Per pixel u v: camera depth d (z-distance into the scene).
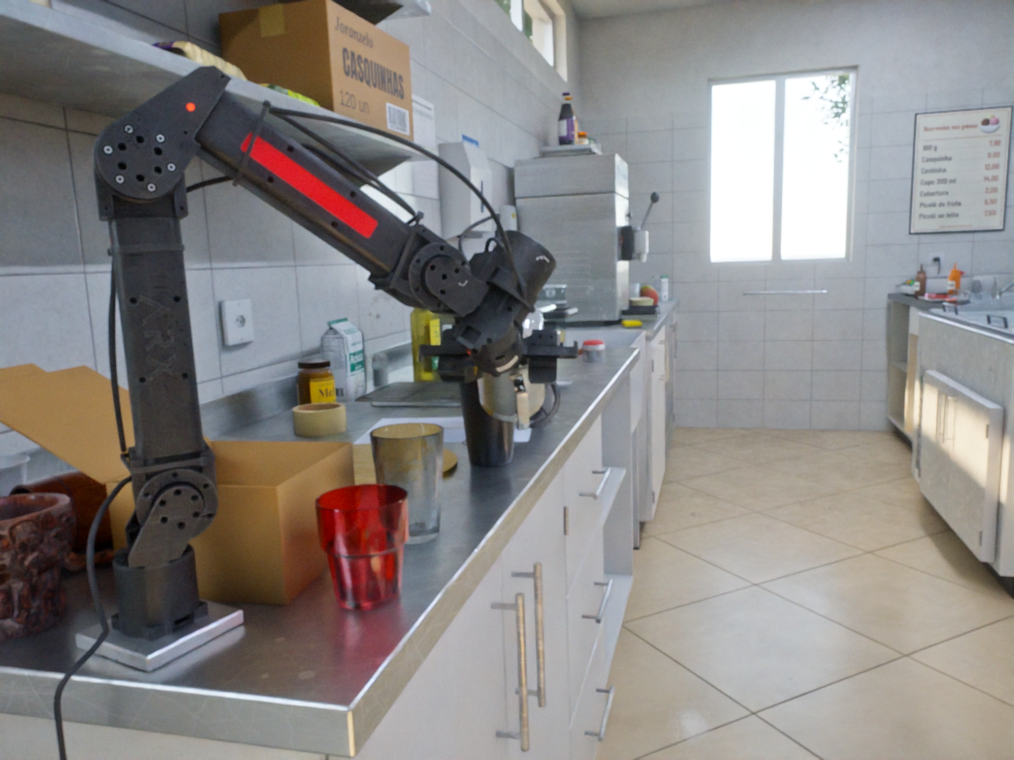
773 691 2.186
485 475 1.115
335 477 0.813
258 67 1.417
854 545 3.231
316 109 1.262
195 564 0.662
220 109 0.610
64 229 1.122
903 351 5.043
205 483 0.636
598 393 1.747
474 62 2.990
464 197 2.605
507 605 0.909
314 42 1.378
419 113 2.441
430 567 0.787
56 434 0.759
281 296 1.676
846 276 5.099
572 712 1.446
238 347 1.527
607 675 2.080
